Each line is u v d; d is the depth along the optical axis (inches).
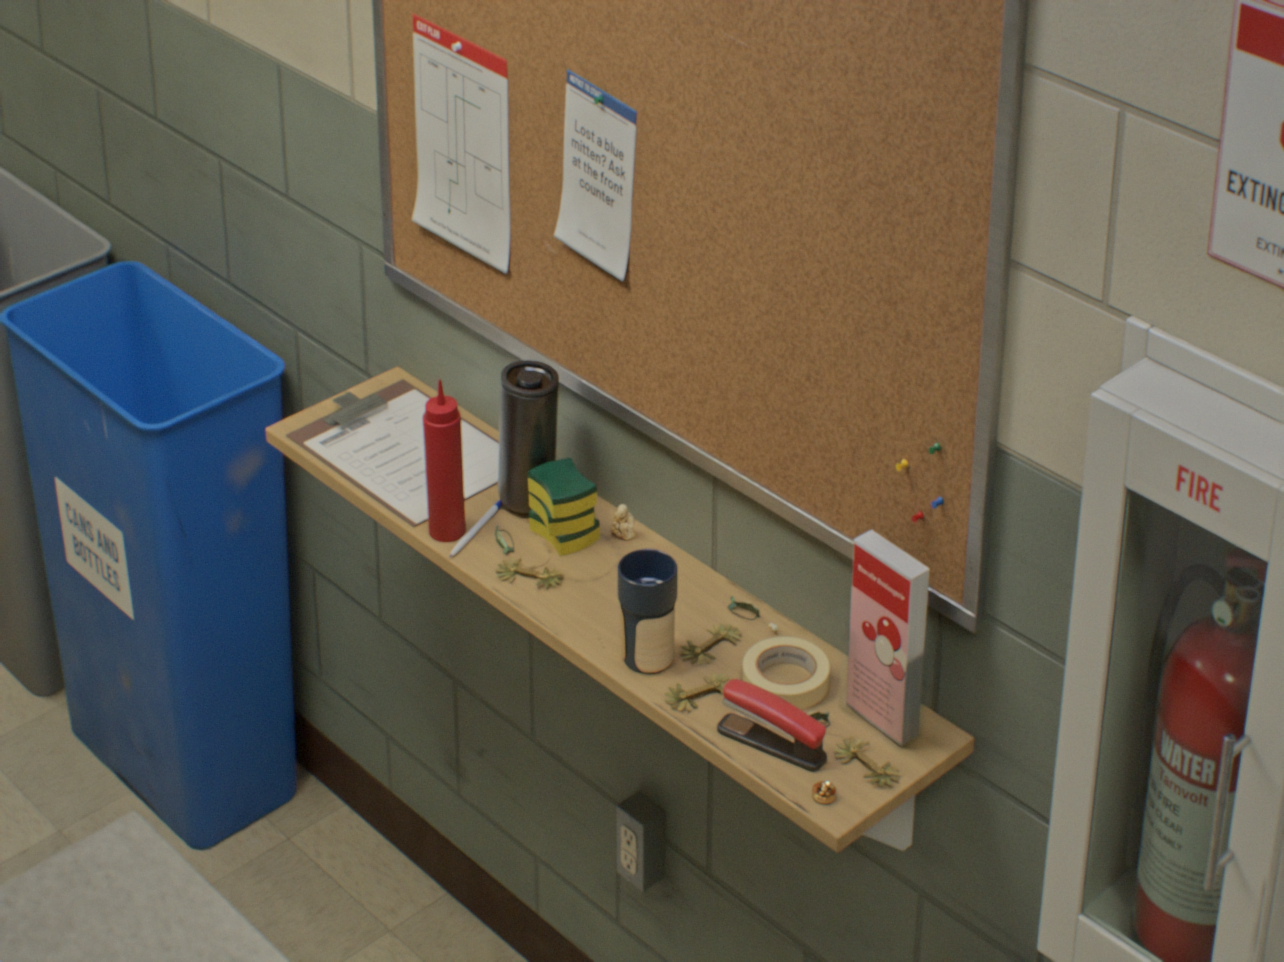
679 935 137.13
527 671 141.16
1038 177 98.92
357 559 152.90
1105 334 98.67
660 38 114.05
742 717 113.05
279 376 150.67
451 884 156.01
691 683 115.84
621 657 117.05
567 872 144.57
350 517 151.97
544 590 122.42
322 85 139.27
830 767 110.45
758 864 129.01
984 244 101.80
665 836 135.15
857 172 106.46
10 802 163.83
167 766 158.46
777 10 107.27
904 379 108.14
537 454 126.26
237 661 155.98
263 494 152.63
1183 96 91.89
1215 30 89.78
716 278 116.21
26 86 169.92
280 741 161.58
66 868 41.81
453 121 129.22
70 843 160.31
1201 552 102.97
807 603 119.07
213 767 157.66
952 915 117.64
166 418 165.05
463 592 144.06
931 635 112.64
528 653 140.48
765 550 120.38
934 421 107.46
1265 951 96.84
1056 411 102.12
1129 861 105.47
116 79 158.90
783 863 127.22
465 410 137.71
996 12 97.35
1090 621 98.04
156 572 149.67
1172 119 92.64
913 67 101.88
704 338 118.31
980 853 114.61
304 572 159.01
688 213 116.37
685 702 114.28
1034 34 96.75
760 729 112.28
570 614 120.65
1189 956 101.99
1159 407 93.36
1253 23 88.21
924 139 102.67
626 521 126.20
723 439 119.55
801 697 113.79
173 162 156.13
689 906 135.42
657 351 121.54
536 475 125.32
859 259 108.05
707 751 111.94
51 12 163.44
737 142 112.04
